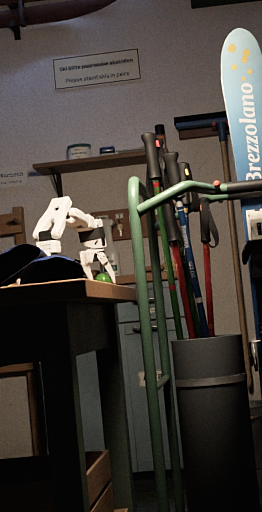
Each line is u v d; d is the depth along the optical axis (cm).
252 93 222.6
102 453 224.7
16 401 406.4
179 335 211.3
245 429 208.2
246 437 208.1
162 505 193.6
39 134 414.3
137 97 410.5
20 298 175.2
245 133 223.2
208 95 406.9
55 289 174.5
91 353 364.1
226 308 398.9
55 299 174.4
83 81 413.6
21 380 406.8
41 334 178.2
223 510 203.8
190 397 207.9
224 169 393.7
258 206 223.7
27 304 176.7
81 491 175.1
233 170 403.1
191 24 410.1
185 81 408.5
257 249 218.9
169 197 198.8
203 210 222.3
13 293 175.4
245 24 407.4
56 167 394.8
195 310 217.1
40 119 414.8
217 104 406.1
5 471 229.3
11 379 407.4
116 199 408.1
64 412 176.6
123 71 411.8
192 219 403.5
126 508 238.8
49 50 416.7
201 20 409.8
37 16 413.4
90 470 198.4
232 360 208.2
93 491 198.7
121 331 362.7
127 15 413.8
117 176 408.8
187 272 217.9
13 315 181.2
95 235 241.5
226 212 402.1
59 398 176.9
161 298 235.2
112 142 410.2
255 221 218.2
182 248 218.5
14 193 413.6
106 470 220.5
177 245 210.2
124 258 405.7
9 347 180.8
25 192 413.0
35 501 189.0
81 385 363.6
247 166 223.5
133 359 362.1
